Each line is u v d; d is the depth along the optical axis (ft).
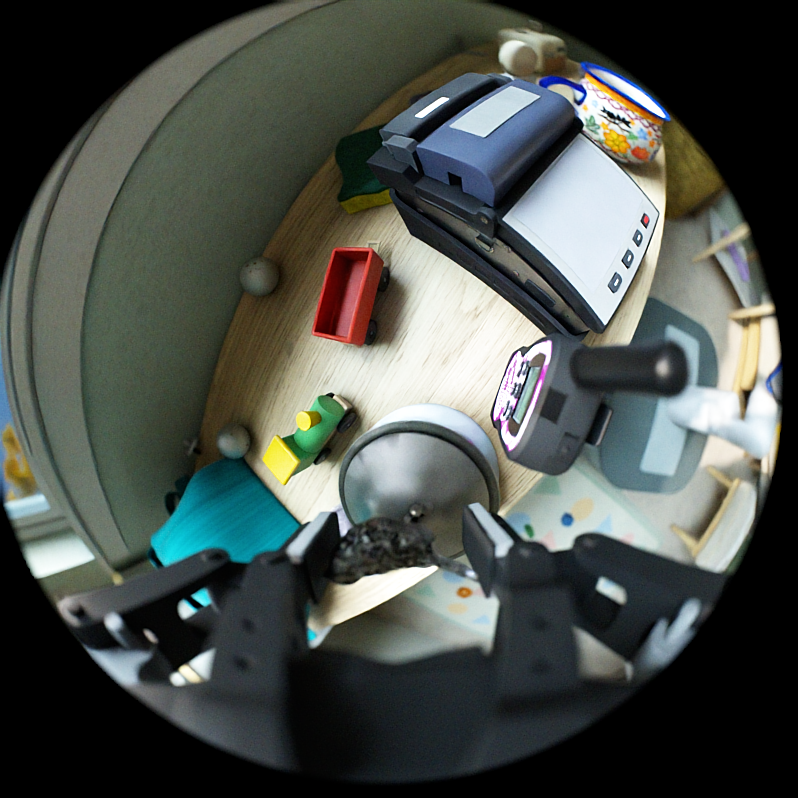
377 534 0.243
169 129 0.182
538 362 0.270
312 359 0.707
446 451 0.335
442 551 0.340
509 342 0.510
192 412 0.972
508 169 0.215
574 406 0.208
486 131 0.192
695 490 1.118
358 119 0.604
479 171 0.217
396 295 0.601
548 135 0.178
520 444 0.240
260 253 0.814
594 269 0.262
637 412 1.069
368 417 0.652
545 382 0.225
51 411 0.225
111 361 0.470
